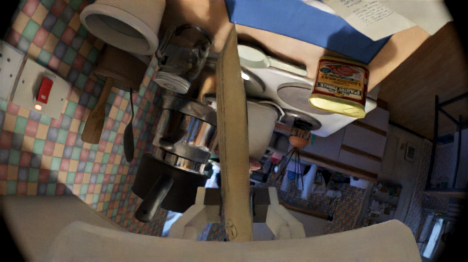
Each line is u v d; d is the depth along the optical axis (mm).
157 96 795
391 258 73
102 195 608
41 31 260
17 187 274
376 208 2239
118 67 401
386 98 2026
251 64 487
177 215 2196
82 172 499
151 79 720
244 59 485
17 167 274
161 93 816
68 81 375
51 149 375
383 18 181
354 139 2026
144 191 517
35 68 274
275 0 274
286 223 112
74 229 90
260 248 92
